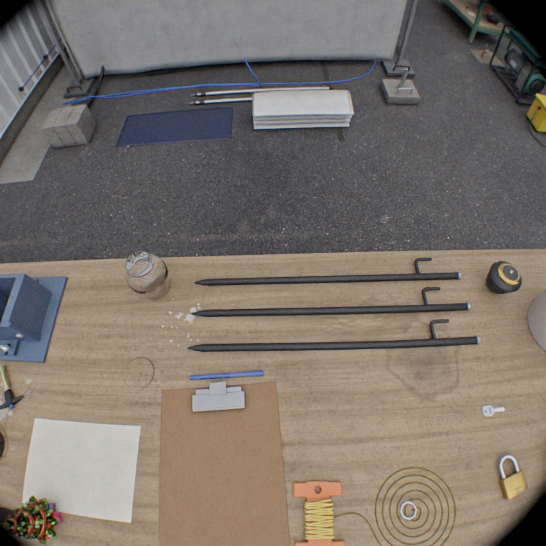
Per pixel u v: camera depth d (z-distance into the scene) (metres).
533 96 2.364
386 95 2.356
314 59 2.592
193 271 0.726
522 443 0.514
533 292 0.655
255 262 0.729
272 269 0.718
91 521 0.496
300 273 0.709
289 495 0.510
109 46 2.449
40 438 0.565
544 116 2.057
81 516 0.500
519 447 0.512
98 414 0.587
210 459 0.541
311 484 0.510
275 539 0.476
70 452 0.553
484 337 0.616
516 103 2.373
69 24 2.238
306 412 0.573
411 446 0.533
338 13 2.244
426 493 0.493
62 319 0.685
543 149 2.097
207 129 2.307
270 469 0.529
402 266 0.704
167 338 0.654
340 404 0.576
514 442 0.517
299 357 0.621
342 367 0.608
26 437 0.567
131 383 0.613
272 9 2.235
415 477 0.509
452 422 0.546
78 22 2.235
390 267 0.704
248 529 0.485
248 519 0.493
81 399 0.601
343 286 0.688
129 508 0.507
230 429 0.563
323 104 2.127
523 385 0.564
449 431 0.539
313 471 0.526
